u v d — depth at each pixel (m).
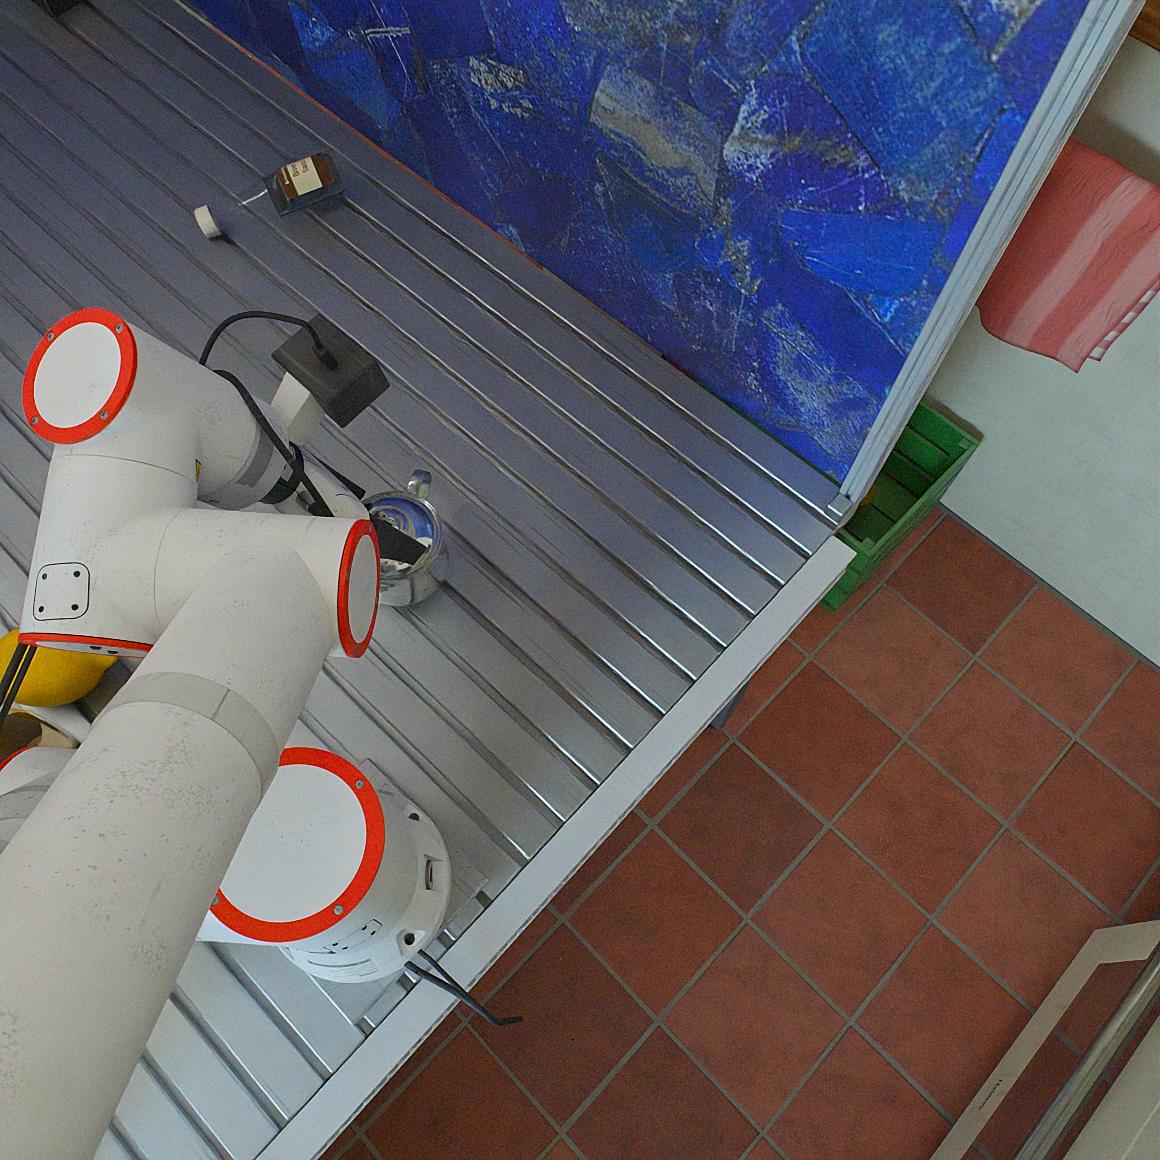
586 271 1.000
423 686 0.851
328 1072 0.731
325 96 1.142
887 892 1.500
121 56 1.201
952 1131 1.256
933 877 1.510
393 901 0.640
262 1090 0.726
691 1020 1.422
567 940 1.469
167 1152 0.699
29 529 0.916
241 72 1.189
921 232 0.662
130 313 1.028
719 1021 1.422
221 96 1.170
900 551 1.753
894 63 0.589
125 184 1.108
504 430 0.964
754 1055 1.403
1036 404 1.469
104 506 0.510
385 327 1.020
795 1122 1.366
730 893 1.500
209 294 1.039
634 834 1.537
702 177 0.779
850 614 1.702
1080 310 1.182
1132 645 1.672
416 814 0.769
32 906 0.305
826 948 1.465
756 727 1.612
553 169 0.917
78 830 0.332
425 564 0.815
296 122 1.156
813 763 1.586
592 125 0.832
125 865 0.328
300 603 0.478
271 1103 0.722
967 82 0.564
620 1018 1.424
